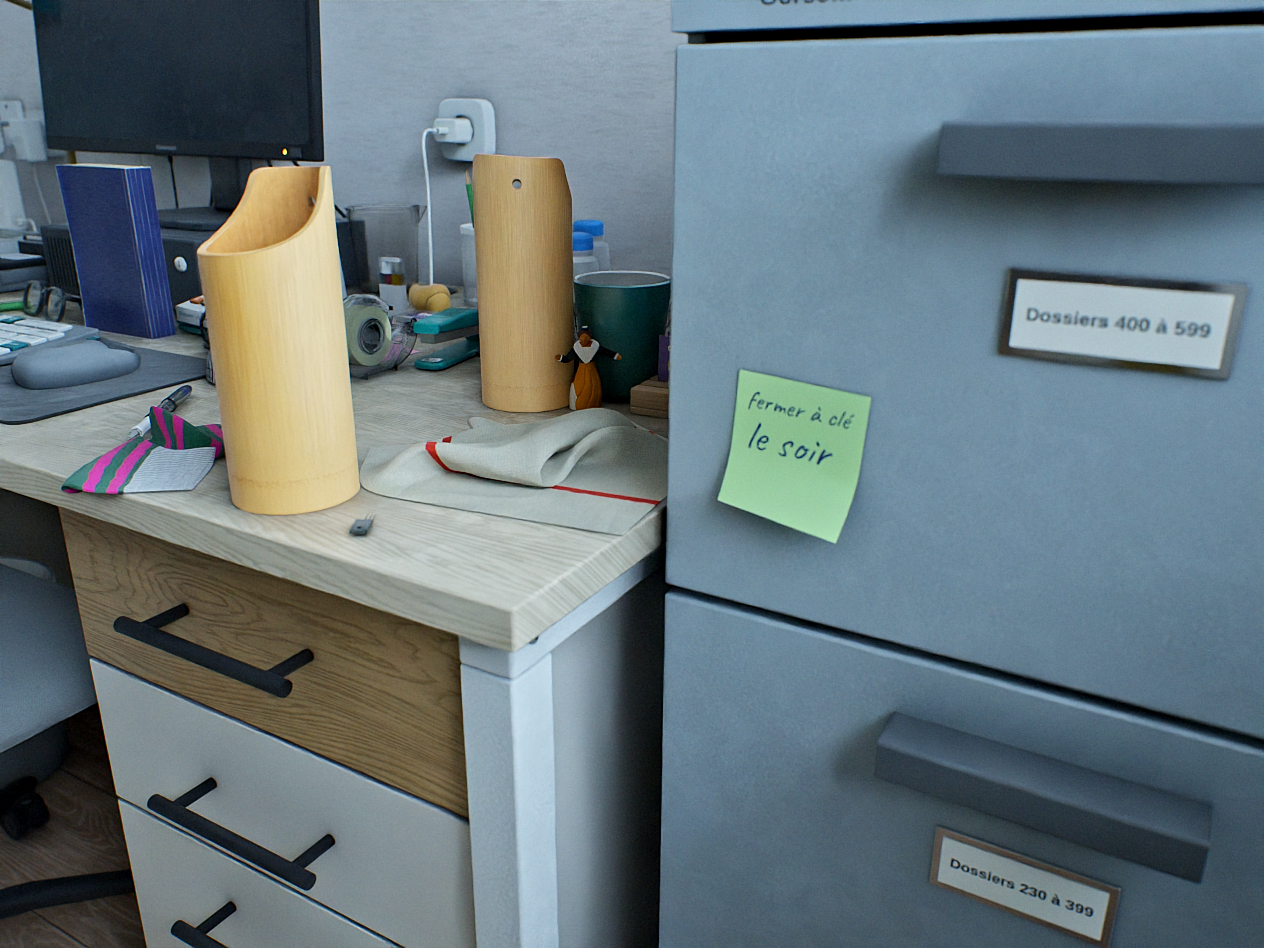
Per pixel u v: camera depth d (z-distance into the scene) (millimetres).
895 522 542
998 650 533
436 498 643
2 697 949
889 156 488
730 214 539
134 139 1308
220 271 571
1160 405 459
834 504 547
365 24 1410
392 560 558
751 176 526
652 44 1203
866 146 492
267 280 571
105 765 1577
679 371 583
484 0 1302
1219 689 482
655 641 811
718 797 662
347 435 634
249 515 618
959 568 531
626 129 1252
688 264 560
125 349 928
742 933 686
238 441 608
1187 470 462
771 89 508
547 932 650
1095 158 414
